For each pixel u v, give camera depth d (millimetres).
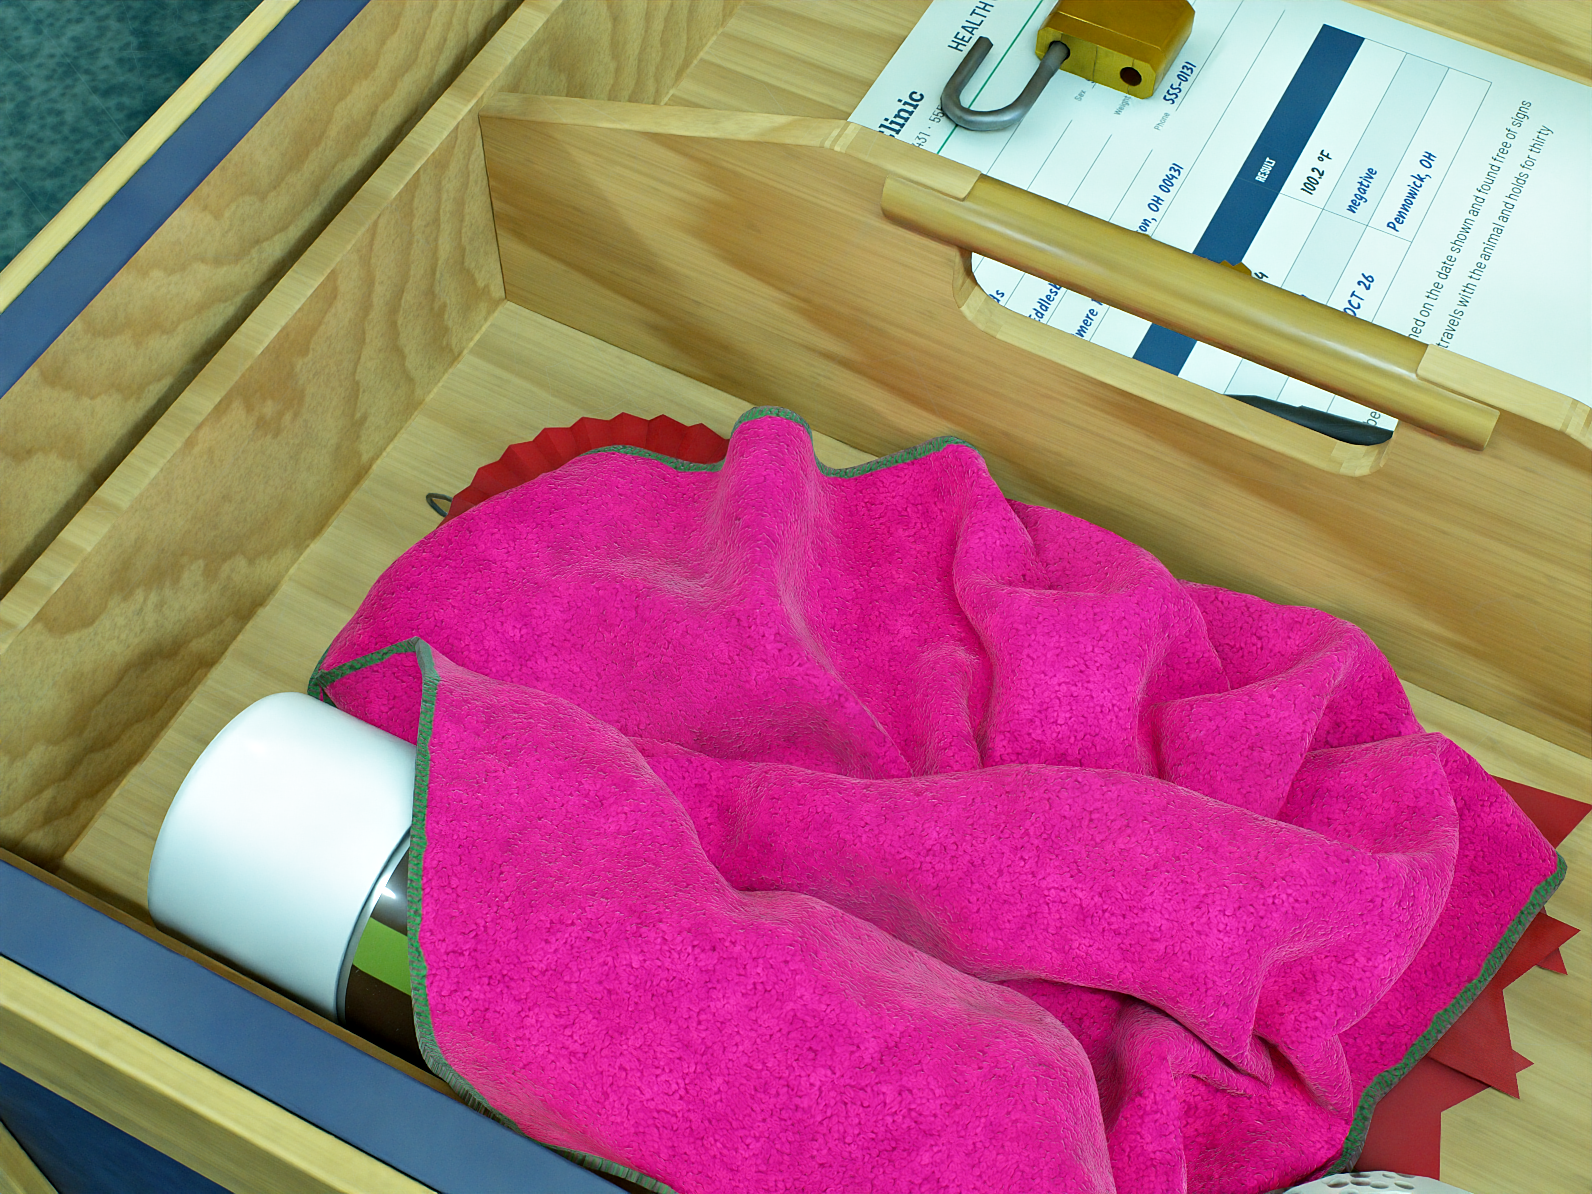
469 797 485
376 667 543
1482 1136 512
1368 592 559
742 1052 451
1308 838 486
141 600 531
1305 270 656
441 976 460
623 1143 448
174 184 509
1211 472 553
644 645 546
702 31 699
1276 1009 489
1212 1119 506
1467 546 528
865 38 709
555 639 555
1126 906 484
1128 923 483
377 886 475
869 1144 442
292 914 477
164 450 517
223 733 493
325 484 592
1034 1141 439
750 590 542
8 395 477
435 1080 434
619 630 550
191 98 524
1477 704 572
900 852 501
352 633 567
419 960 461
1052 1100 447
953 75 692
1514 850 537
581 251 610
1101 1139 456
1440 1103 516
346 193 571
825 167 535
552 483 579
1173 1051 486
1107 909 484
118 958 404
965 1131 442
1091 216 520
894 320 567
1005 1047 455
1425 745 524
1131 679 539
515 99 584
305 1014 441
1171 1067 491
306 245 564
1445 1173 507
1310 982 488
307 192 554
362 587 591
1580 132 689
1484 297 652
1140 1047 489
